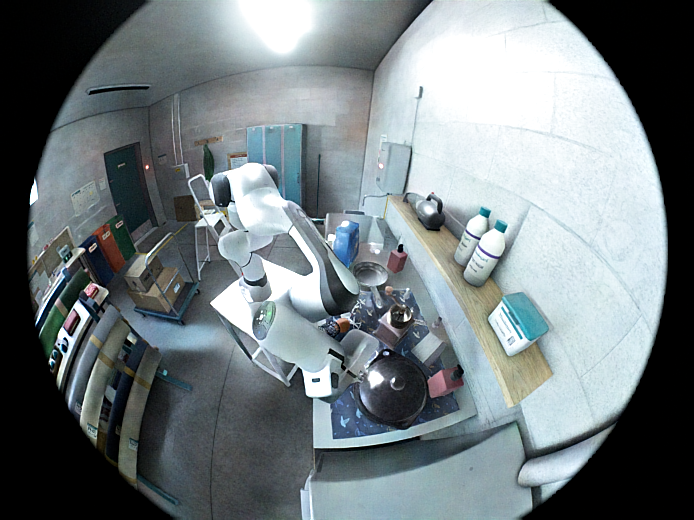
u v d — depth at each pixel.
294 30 0.975
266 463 0.637
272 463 0.649
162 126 2.054
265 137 2.338
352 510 0.115
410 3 0.474
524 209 0.398
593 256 0.170
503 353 0.302
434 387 0.513
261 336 0.252
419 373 0.549
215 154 2.705
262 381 1.194
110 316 0.484
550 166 0.276
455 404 0.480
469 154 0.632
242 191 0.359
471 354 0.579
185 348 1.223
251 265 0.762
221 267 2.247
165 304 1.282
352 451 0.649
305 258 2.608
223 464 0.515
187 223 3.192
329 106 2.502
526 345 0.268
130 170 1.902
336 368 0.307
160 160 2.458
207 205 2.975
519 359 0.279
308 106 2.472
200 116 2.207
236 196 0.369
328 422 0.445
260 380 1.198
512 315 0.299
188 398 0.857
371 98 2.449
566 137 0.193
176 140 2.335
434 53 0.659
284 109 2.454
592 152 0.126
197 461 0.436
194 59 0.961
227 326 0.926
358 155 3.034
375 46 1.334
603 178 0.115
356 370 0.381
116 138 1.172
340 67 2.097
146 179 2.353
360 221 1.935
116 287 1.416
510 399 0.208
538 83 0.198
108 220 1.466
